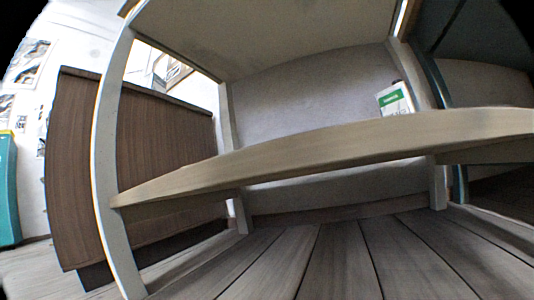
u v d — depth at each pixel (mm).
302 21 356
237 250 492
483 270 100
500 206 196
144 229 393
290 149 85
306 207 670
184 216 551
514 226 103
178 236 527
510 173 253
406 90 271
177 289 275
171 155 532
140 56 1226
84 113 228
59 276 189
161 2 180
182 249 529
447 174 440
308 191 662
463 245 182
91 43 977
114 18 1081
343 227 528
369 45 498
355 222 548
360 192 588
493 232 146
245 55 497
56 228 150
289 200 694
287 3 281
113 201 198
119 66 214
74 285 186
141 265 364
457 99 375
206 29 329
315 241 469
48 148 140
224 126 668
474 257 136
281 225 696
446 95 338
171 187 123
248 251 473
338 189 619
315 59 597
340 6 282
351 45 475
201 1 225
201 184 109
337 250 373
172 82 925
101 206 197
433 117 56
